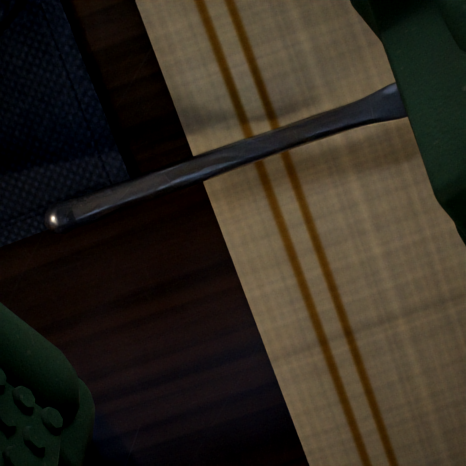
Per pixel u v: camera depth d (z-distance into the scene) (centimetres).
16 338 11.0
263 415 35.0
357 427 34.8
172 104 32.7
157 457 35.5
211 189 33.1
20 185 33.2
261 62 32.2
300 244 33.5
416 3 7.4
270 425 35.1
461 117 6.2
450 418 34.7
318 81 32.3
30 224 33.4
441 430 34.8
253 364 34.6
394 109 30.6
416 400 34.6
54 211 32.5
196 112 32.6
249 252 33.6
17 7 31.9
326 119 31.0
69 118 32.6
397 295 33.8
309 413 34.8
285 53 32.1
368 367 34.3
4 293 34.3
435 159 6.1
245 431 35.1
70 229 32.7
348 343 34.2
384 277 33.6
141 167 33.2
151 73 32.5
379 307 33.9
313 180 33.0
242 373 34.7
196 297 34.1
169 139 33.0
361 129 32.6
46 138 32.8
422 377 34.4
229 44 32.1
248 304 34.1
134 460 35.5
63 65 32.2
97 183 33.0
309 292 33.8
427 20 7.2
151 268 34.0
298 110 32.5
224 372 34.7
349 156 32.8
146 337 34.5
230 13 31.9
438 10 7.2
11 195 33.2
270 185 33.1
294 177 33.0
